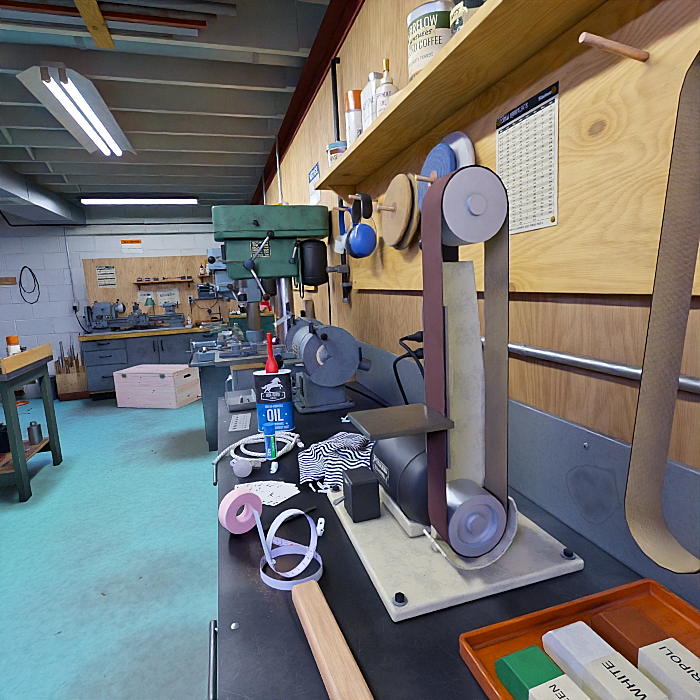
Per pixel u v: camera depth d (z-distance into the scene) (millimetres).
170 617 1787
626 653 449
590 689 412
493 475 604
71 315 5728
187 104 2661
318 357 1295
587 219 608
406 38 1121
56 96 2190
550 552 619
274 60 2184
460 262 580
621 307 593
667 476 537
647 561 575
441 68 705
